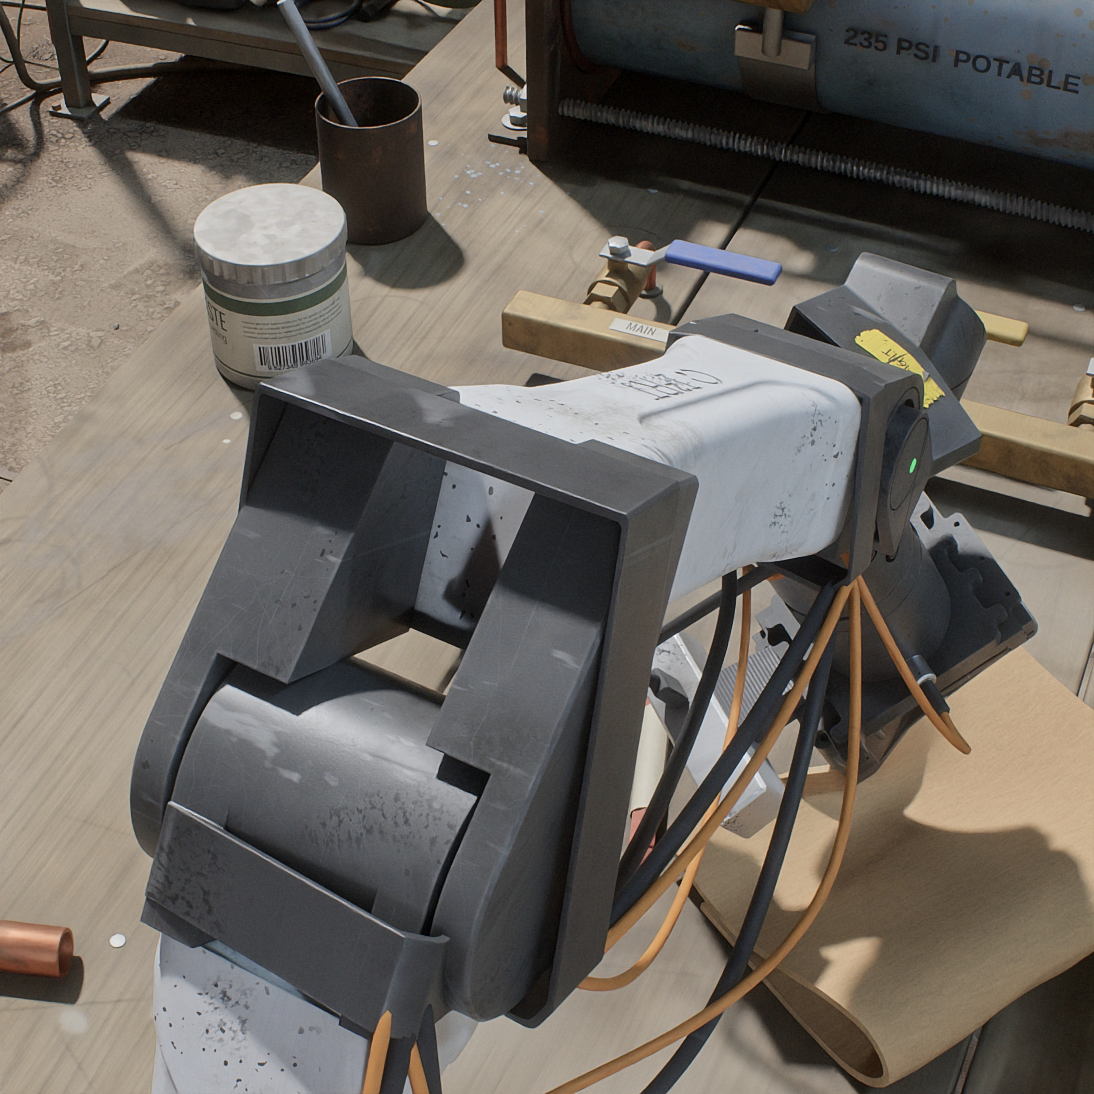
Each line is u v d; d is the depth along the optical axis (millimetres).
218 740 407
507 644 390
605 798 409
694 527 482
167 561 973
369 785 394
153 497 1010
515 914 398
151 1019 771
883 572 675
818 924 781
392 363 1093
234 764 404
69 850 836
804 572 591
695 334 573
